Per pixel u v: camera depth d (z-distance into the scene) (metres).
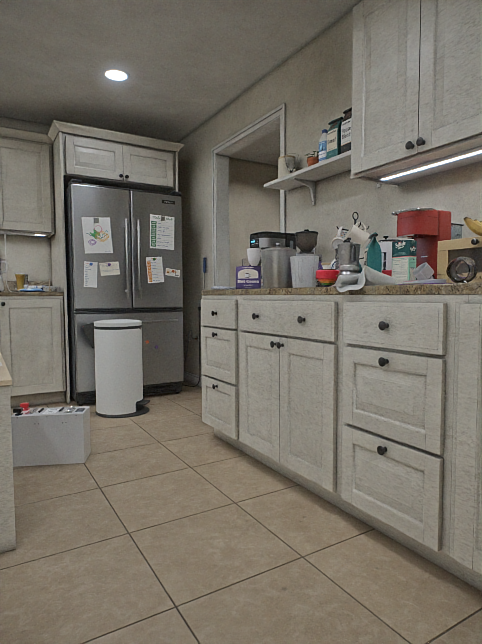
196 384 4.328
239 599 1.286
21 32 2.618
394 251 1.738
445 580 1.367
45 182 3.756
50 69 3.048
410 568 1.427
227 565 1.448
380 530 1.645
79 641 1.133
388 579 1.373
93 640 1.136
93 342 3.324
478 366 1.200
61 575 1.400
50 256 4.109
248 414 2.260
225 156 3.877
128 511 1.813
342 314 1.668
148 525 1.702
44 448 2.309
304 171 2.512
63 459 2.326
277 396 2.019
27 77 3.158
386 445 1.484
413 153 1.736
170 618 1.212
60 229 3.614
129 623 1.194
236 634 1.153
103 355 3.197
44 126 4.027
